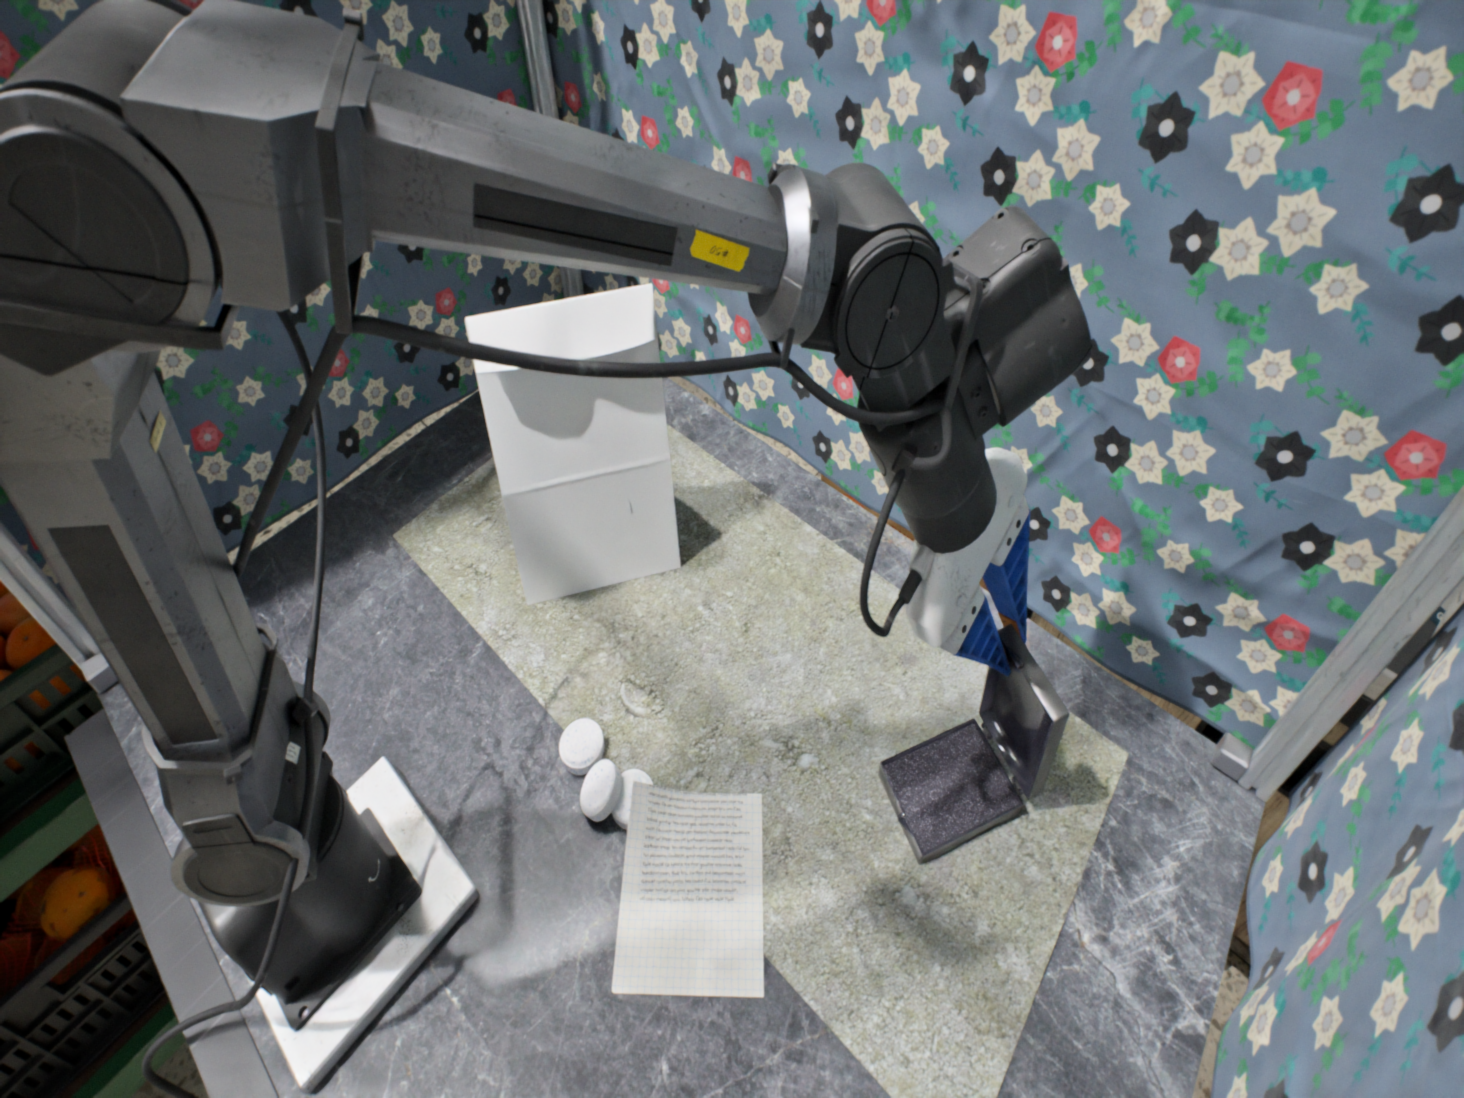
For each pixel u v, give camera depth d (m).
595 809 0.510
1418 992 0.284
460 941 0.479
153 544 0.269
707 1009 0.451
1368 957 0.324
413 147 0.214
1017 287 0.306
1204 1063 1.064
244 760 0.331
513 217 0.234
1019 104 0.451
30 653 0.782
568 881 0.501
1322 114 0.357
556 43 0.733
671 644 0.617
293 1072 0.425
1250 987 0.446
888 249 0.270
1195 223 0.417
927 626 0.406
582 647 0.617
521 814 0.531
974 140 0.482
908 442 0.335
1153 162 0.417
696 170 0.270
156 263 0.197
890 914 0.481
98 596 0.271
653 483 0.621
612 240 0.247
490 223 0.233
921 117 0.498
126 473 0.251
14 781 0.722
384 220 0.224
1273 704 0.518
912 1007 0.447
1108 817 0.520
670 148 0.689
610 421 0.588
